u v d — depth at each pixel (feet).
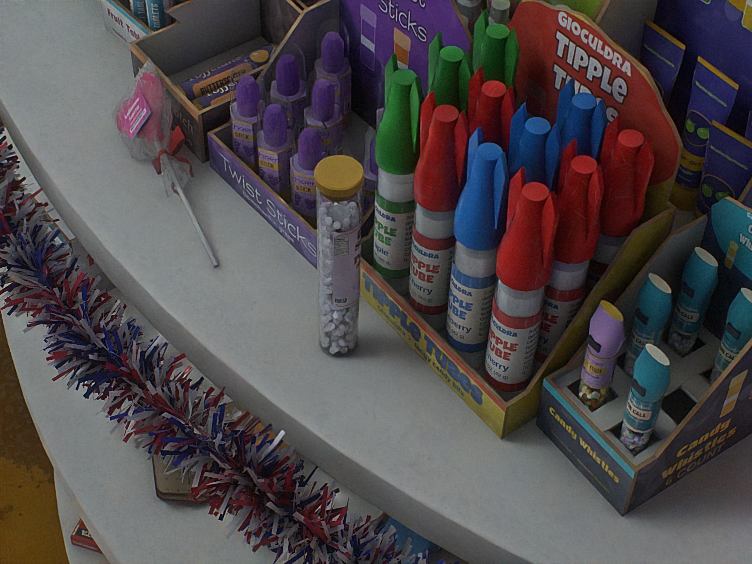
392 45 3.392
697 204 3.242
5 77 3.776
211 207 3.483
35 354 4.874
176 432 3.185
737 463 3.026
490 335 2.948
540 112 3.094
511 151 2.857
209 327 3.237
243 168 3.416
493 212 2.778
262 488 3.046
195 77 3.669
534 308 2.842
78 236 3.551
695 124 3.316
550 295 2.918
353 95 3.659
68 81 3.771
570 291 2.896
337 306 3.044
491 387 3.053
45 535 6.855
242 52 3.843
